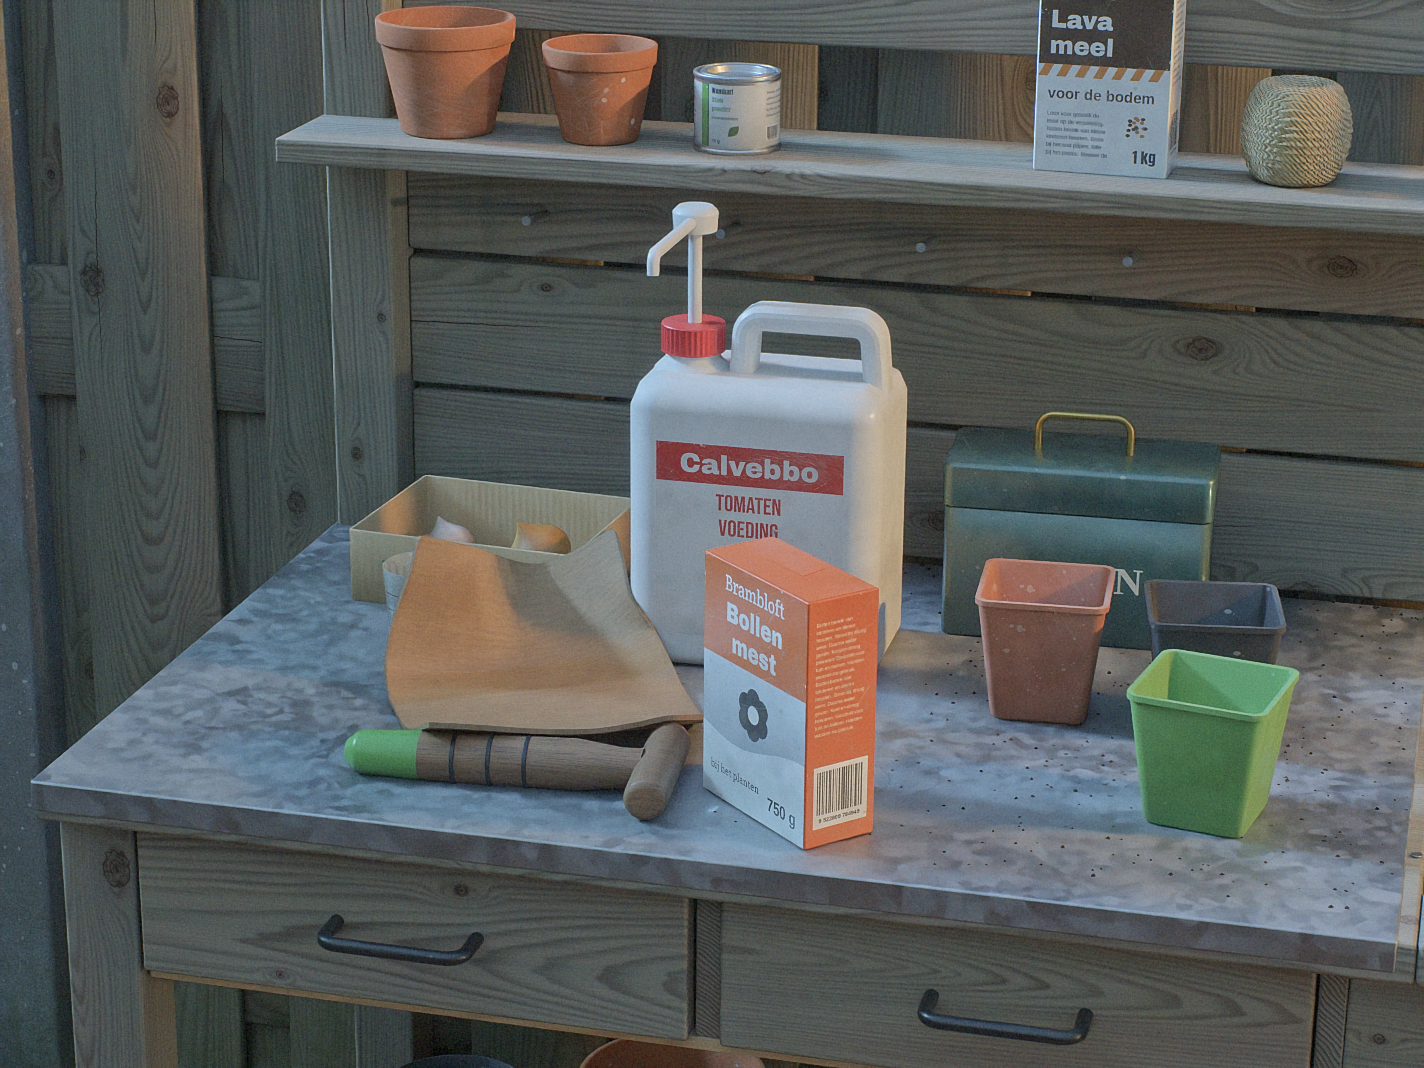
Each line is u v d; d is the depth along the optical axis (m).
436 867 2.050
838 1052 2.016
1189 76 2.409
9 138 2.686
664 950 2.025
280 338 2.680
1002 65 2.444
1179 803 2.008
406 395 2.572
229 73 2.649
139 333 2.713
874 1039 2.006
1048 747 2.147
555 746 2.063
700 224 2.227
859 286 2.461
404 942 2.074
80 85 2.653
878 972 1.990
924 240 2.394
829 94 2.520
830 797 1.980
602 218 2.491
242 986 2.136
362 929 2.080
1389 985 1.918
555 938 2.044
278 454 2.716
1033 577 2.236
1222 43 2.321
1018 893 1.924
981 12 2.361
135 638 2.811
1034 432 2.383
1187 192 2.233
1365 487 2.400
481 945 2.060
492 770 2.065
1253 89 2.259
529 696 2.215
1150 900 1.916
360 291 2.524
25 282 2.740
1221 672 2.054
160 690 2.236
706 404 2.220
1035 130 2.293
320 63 2.591
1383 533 2.408
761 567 1.988
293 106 2.609
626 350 2.521
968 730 2.175
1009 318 2.430
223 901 2.101
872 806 2.002
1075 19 2.258
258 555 2.789
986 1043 1.986
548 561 2.352
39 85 2.698
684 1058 2.620
